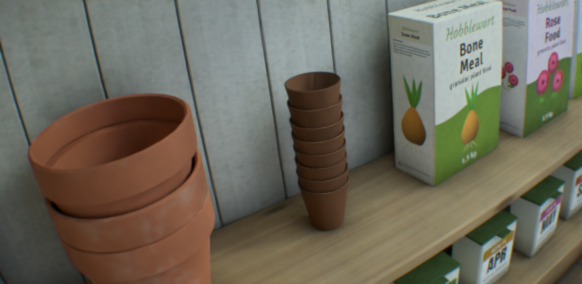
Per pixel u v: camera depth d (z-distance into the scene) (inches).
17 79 17.47
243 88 23.14
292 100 20.84
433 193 25.11
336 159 21.72
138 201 14.79
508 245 33.40
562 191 35.90
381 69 27.28
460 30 23.21
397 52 24.56
